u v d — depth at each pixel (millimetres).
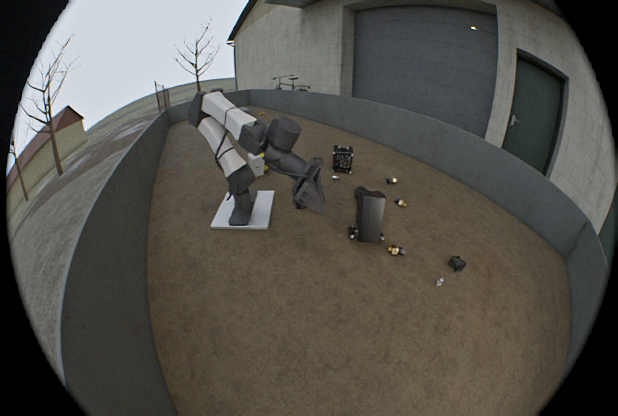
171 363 229
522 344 171
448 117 2477
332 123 1612
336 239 564
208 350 280
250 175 585
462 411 124
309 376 263
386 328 338
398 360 274
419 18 1964
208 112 473
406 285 424
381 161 1037
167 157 1149
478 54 1539
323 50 3541
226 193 757
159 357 228
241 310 372
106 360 79
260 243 545
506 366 154
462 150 816
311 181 450
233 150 561
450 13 1491
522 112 1294
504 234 527
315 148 1169
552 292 222
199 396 190
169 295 367
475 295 357
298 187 472
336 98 1462
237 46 7219
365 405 205
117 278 235
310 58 3958
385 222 623
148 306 320
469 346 250
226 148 540
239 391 222
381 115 1190
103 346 92
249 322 351
